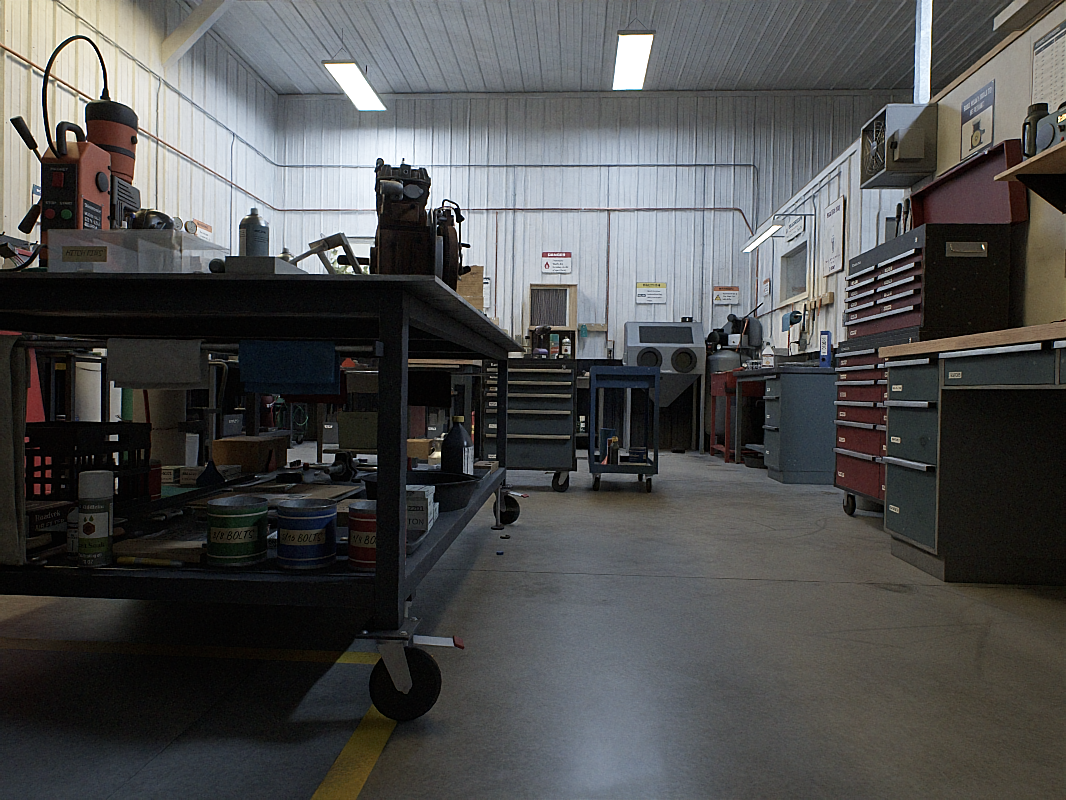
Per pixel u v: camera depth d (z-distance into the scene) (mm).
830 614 2237
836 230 5842
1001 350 2220
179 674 1688
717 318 8562
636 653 1875
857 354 3801
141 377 1404
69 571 1500
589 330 8606
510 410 4742
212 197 7352
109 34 5704
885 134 4060
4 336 1423
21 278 1378
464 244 2464
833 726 1481
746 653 1889
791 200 7110
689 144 8560
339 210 8801
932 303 3213
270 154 8710
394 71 8171
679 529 3581
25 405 1455
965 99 3741
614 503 4374
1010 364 2219
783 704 1582
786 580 2637
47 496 2136
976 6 6580
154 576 1473
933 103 4026
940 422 2640
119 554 1590
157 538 1820
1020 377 2168
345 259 2238
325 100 8832
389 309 1434
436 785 1236
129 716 1471
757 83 8284
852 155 5592
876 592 2496
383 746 1366
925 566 2791
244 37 7432
